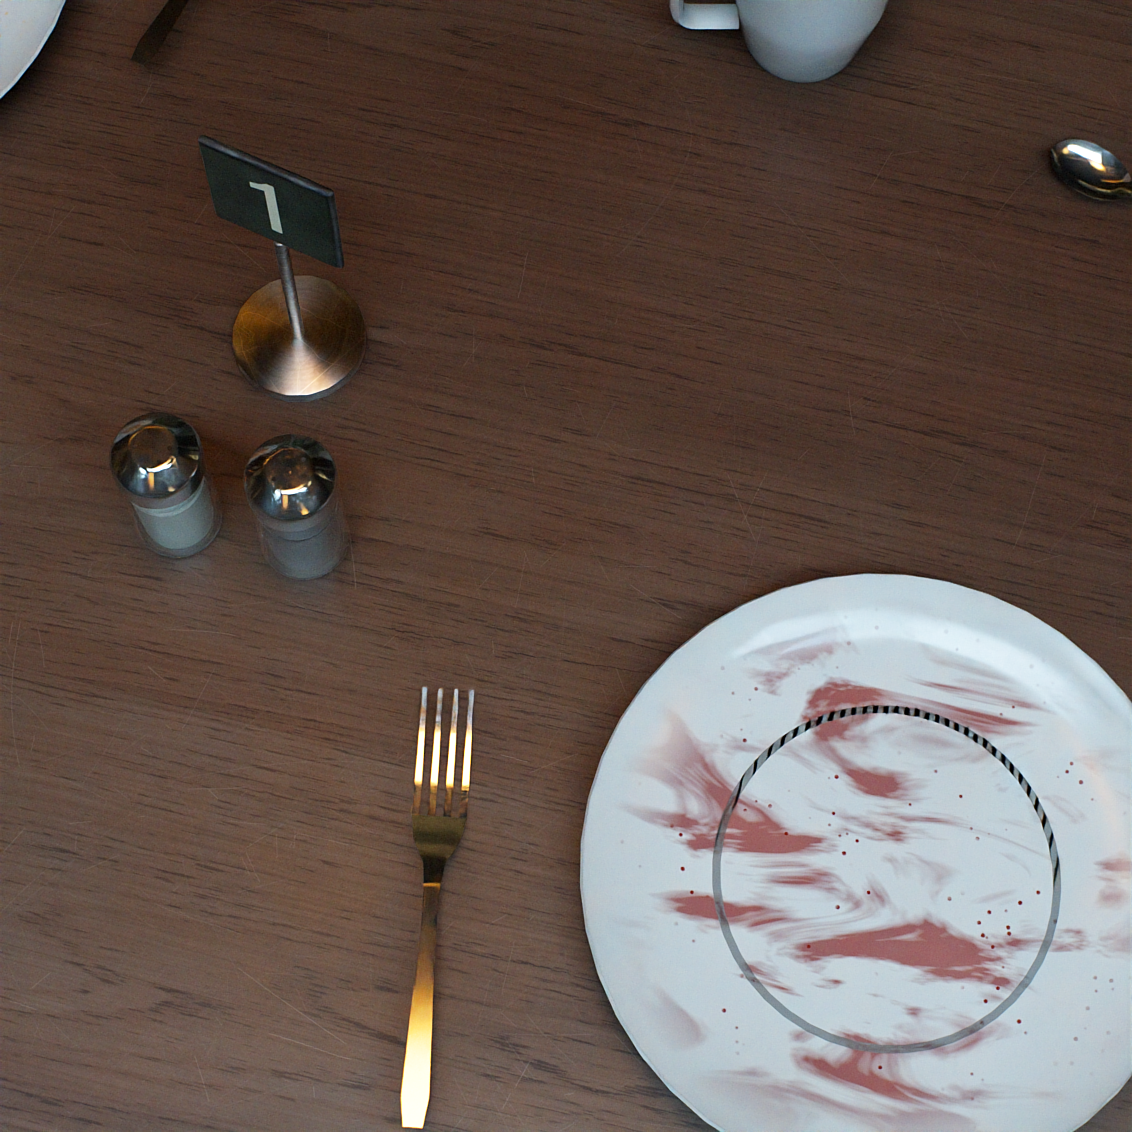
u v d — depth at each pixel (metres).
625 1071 0.926
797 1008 0.925
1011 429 1.033
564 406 1.032
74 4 1.104
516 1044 0.929
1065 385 1.042
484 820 0.963
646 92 1.092
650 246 1.062
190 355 1.036
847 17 1.025
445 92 1.089
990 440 1.031
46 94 1.085
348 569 1.001
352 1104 0.919
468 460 1.021
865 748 0.965
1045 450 1.030
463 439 1.025
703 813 0.952
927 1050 0.919
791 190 1.075
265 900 0.948
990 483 1.023
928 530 1.014
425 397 1.032
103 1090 0.918
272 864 0.954
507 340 1.043
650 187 1.073
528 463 1.021
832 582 0.978
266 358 1.028
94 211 1.062
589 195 1.071
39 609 0.991
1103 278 1.062
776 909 0.939
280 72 1.092
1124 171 1.076
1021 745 0.966
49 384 1.030
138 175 1.070
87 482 1.013
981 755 0.965
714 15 1.078
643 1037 0.908
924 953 0.934
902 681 0.974
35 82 1.087
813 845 0.949
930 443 1.029
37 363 1.033
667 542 1.009
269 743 0.972
